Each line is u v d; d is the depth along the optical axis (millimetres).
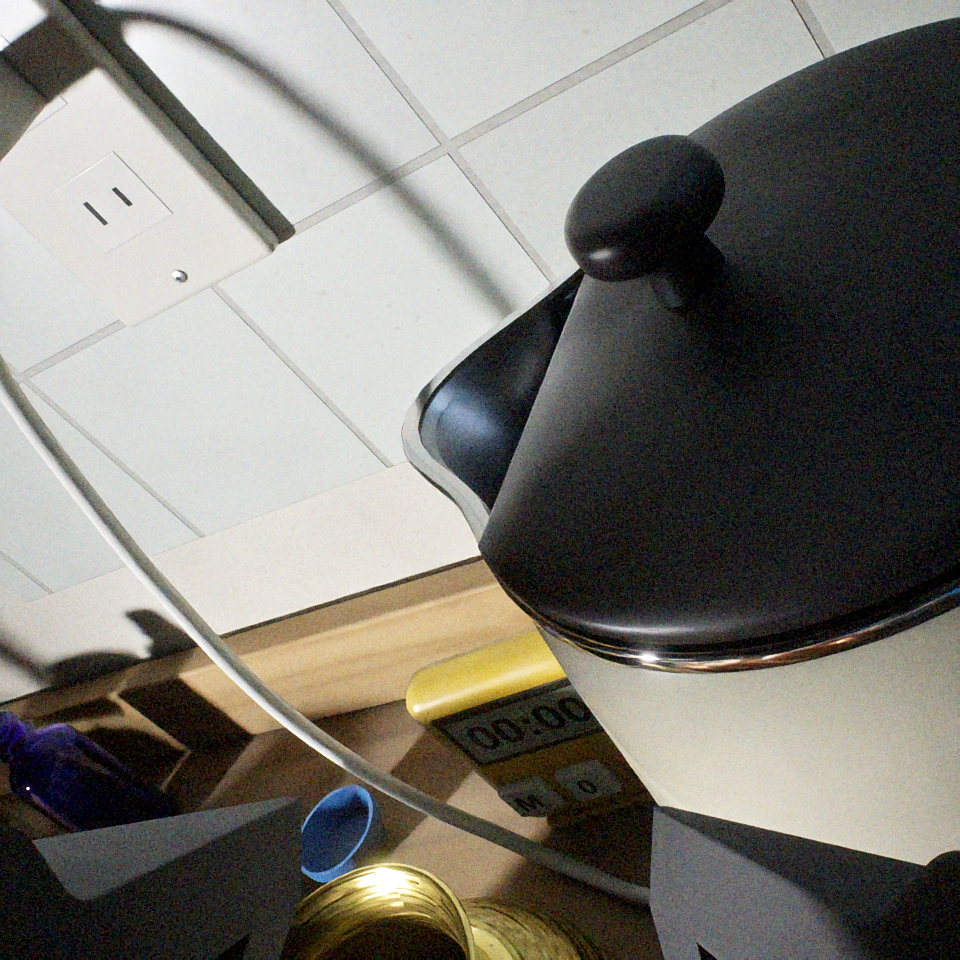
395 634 524
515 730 418
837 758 168
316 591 549
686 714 176
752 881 101
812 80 217
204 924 103
